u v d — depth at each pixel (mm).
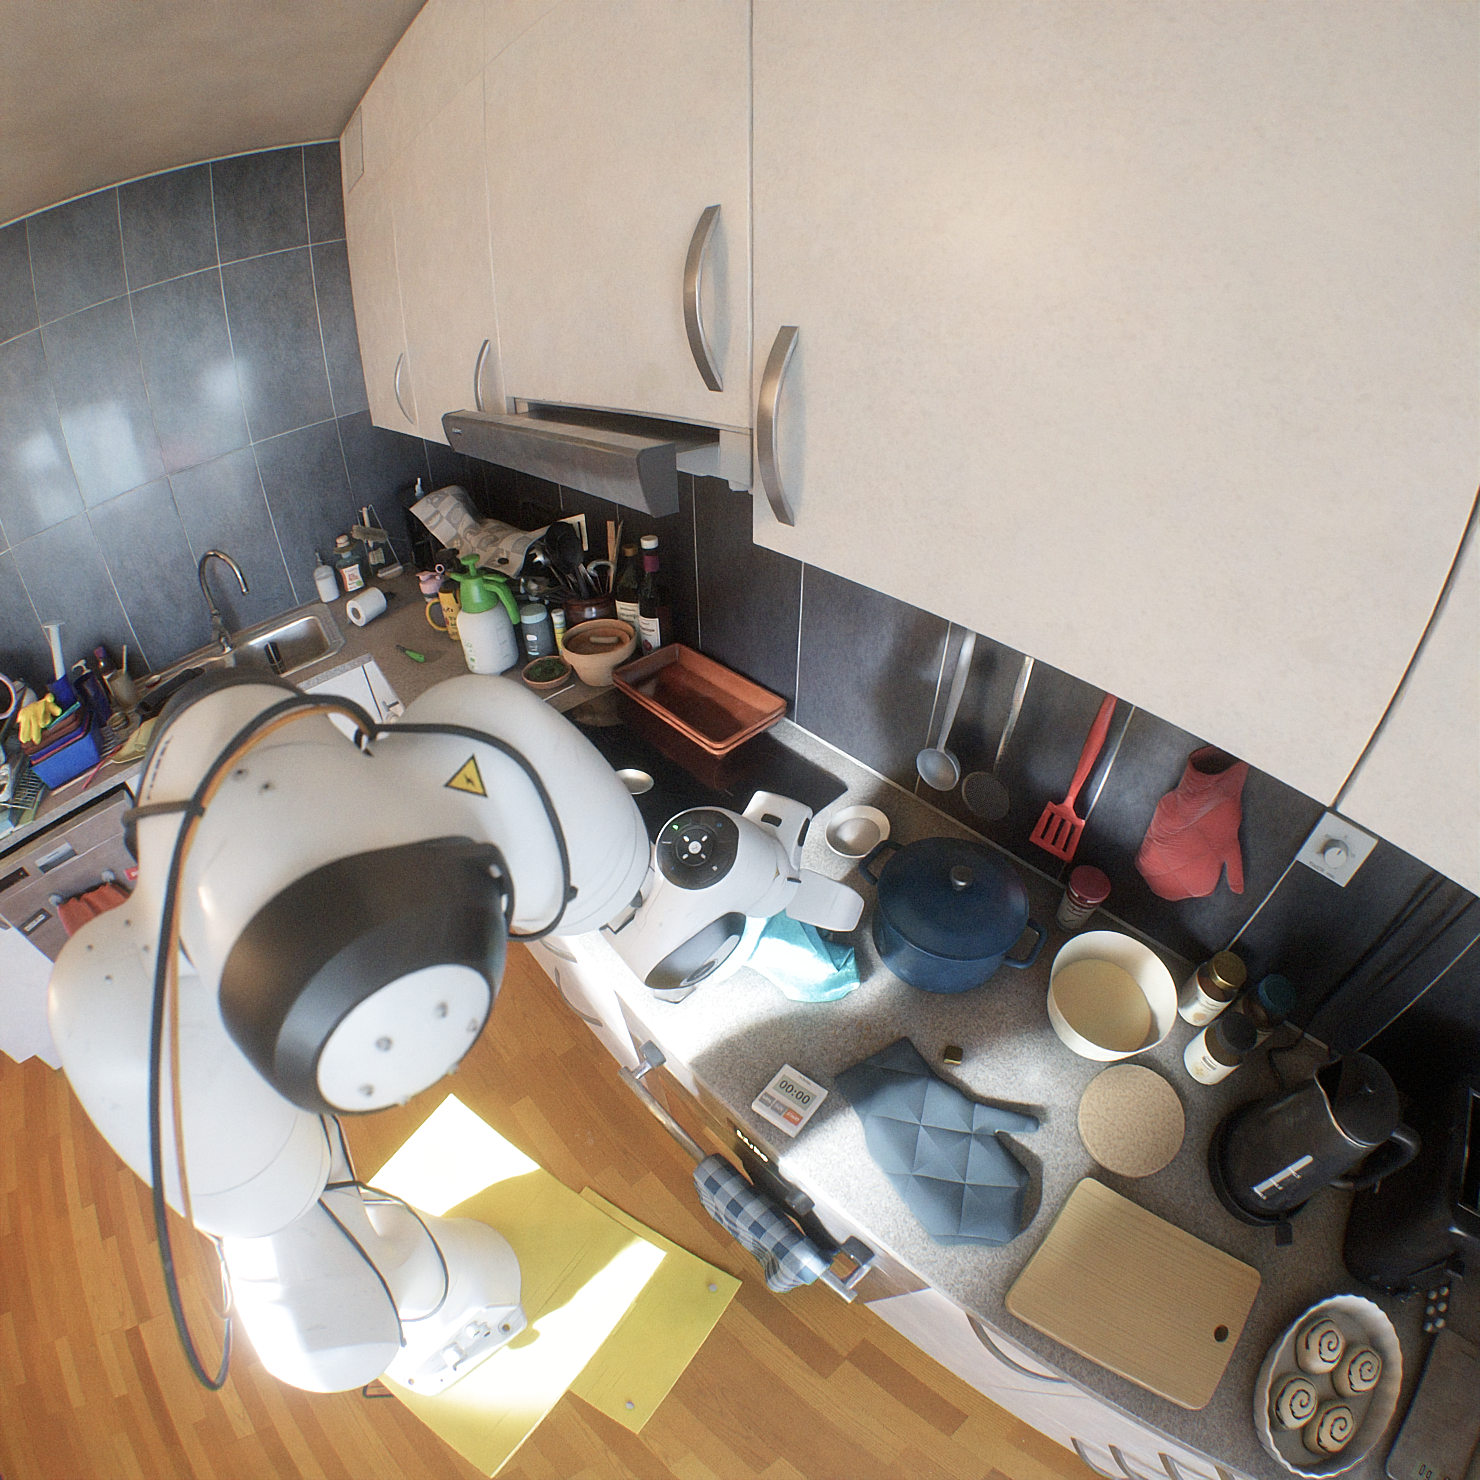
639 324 647
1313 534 275
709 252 527
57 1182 810
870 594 1008
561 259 697
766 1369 882
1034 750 885
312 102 897
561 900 297
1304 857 585
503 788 245
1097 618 419
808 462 564
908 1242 522
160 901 163
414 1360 339
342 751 210
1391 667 259
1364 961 538
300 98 850
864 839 1032
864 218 402
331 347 1561
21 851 916
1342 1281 333
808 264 460
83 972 134
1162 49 188
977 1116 634
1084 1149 584
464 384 1080
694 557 1320
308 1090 134
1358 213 166
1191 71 186
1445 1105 355
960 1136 616
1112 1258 455
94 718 1168
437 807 223
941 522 488
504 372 936
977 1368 631
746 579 1225
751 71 388
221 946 138
